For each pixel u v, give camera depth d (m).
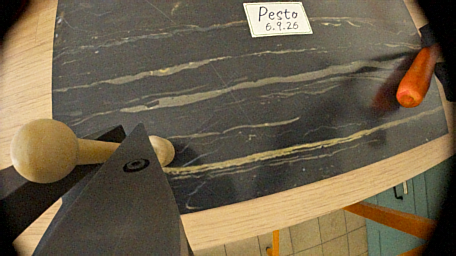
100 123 0.131
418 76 0.135
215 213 0.132
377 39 0.164
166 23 0.145
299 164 0.141
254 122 0.141
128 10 0.144
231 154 0.137
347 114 0.150
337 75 0.153
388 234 0.823
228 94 0.142
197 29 0.146
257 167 0.138
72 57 0.135
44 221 0.119
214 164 0.135
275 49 0.150
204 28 0.147
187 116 0.137
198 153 0.135
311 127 0.145
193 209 0.130
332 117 0.148
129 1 0.145
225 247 0.976
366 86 0.155
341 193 0.142
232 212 0.133
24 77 0.130
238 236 0.132
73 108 0.130
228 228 0.132
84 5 0.141
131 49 0.140
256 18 0.152
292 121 0.144
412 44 0.170
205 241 0.129
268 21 0.152
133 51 0.140
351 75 0.155
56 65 0.133
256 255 0.985
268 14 0.153
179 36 0.144
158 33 0.143
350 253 1.030
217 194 0.133
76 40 0.137
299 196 0.139
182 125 0.136
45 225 0.119
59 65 0.133
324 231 1.033
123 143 0.053
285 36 0.153
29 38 0.134
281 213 0.136
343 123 0.148
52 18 0.138
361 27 0.164
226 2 0.152
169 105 0.137
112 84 0.135
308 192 0.140
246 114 0.142
